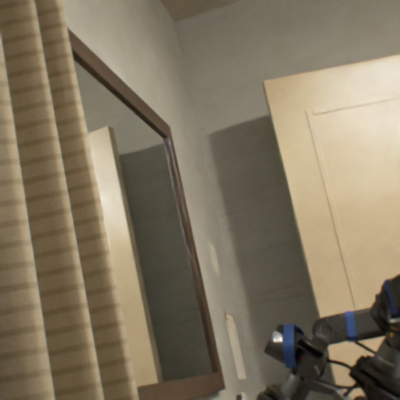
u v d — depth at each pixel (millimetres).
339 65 2987
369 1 2998
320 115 2749
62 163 909
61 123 998
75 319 870
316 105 2756
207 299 2462
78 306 872
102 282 953
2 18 947
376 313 1538
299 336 1681
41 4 1032
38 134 915
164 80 2669
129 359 933
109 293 949
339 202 2685
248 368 2842
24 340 779
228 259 2972
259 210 2973
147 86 2392
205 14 3143
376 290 2625
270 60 3052
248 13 3102
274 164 2986
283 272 2917
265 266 2936
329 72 2782
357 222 2672
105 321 943
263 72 3051
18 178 820
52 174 904
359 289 2625
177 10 3078
